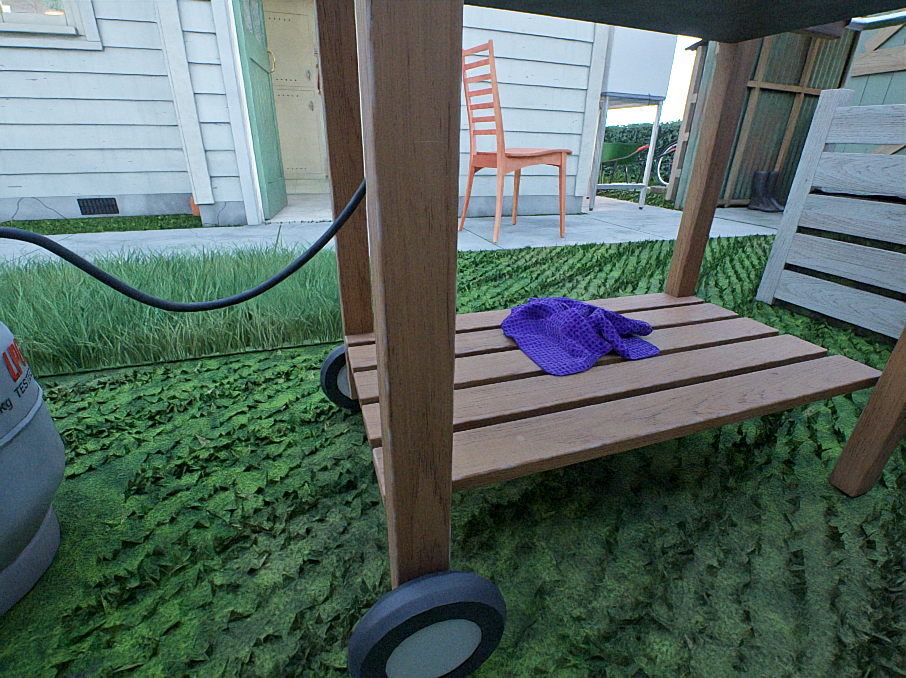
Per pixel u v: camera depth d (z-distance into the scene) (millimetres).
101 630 431
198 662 420
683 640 449
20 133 2570
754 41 730
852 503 631
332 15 524
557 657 433
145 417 791
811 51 3648
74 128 2652
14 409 430
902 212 1090
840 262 1242
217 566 519
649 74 3261
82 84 2577
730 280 1702
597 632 457
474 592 355
